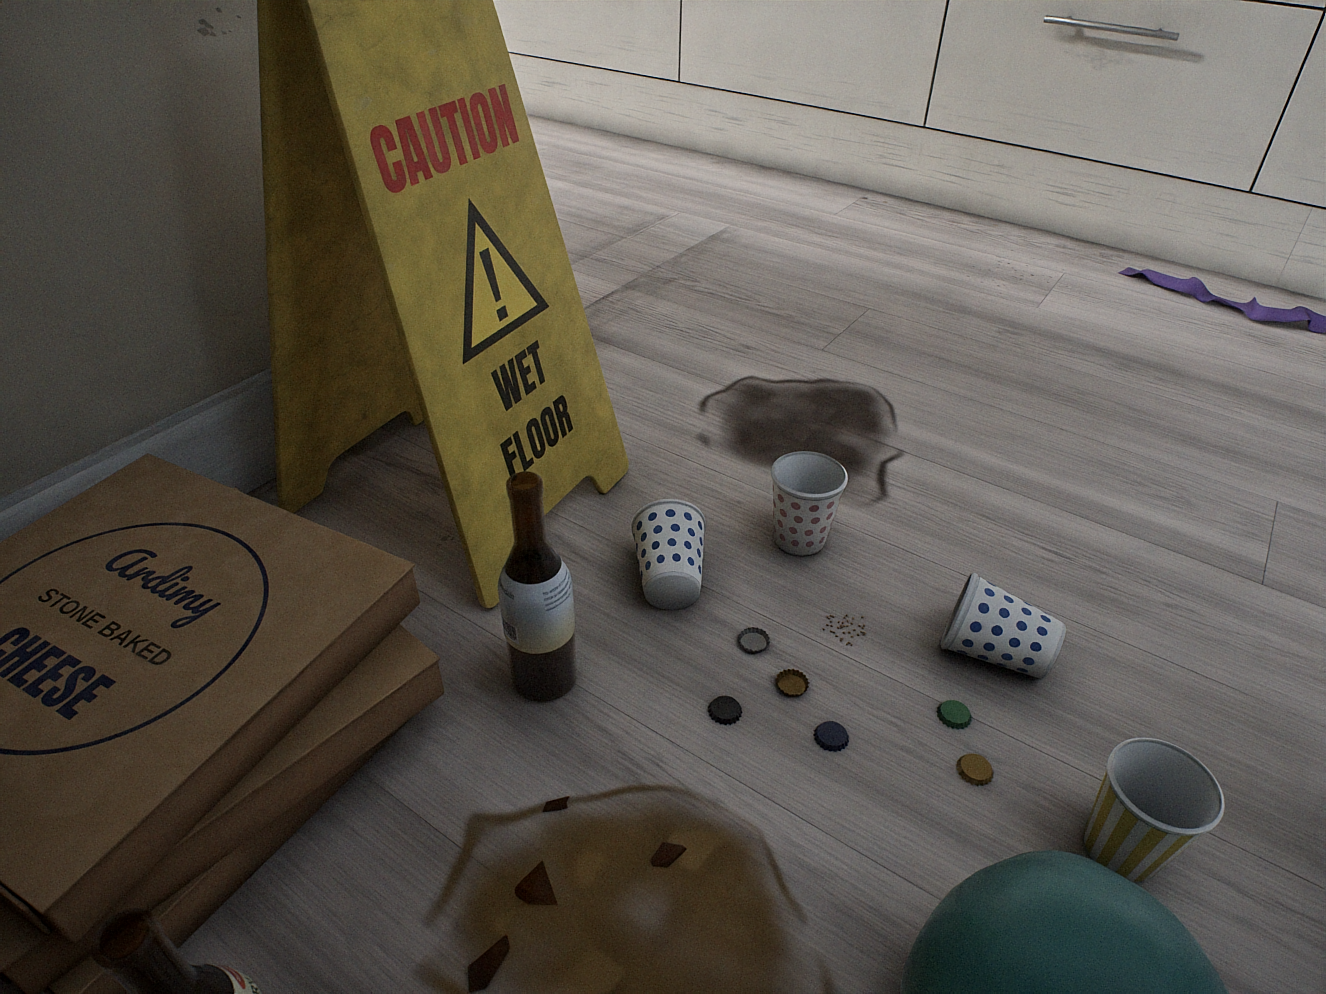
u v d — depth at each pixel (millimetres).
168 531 727
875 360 1258
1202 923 611
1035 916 448
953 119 1669
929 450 1079
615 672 791
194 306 860
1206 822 586
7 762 545
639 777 704
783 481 919
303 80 675
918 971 479
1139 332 1347
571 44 2089
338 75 619
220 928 599
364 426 999
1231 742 737
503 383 818
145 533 724
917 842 661
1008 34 1537
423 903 618
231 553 707
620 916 613
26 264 719
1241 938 602
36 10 656
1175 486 1028
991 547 936
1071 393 1195
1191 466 1062
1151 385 1217
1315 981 578
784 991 574
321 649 627
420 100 687
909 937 604
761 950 595
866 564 911
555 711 755
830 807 685
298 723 630
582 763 714
